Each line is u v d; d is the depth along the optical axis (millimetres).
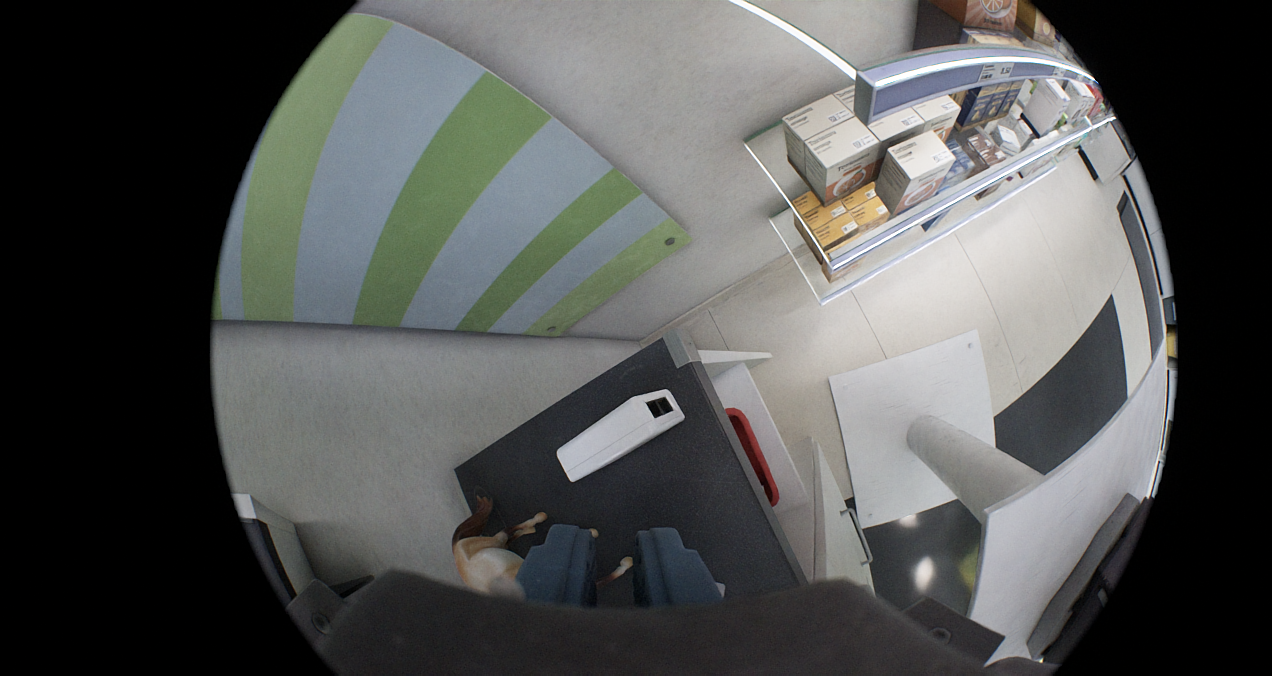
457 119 173
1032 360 718
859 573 570
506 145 234
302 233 111
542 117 227
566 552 53
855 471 970
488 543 212
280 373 134
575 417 279
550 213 362
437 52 98
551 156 279
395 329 374
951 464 552
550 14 135
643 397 203
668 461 245
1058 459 619
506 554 201
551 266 471
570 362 786
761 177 530
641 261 601
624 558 254
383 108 104
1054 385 661
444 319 425
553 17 139
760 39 236
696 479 237
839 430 1008
